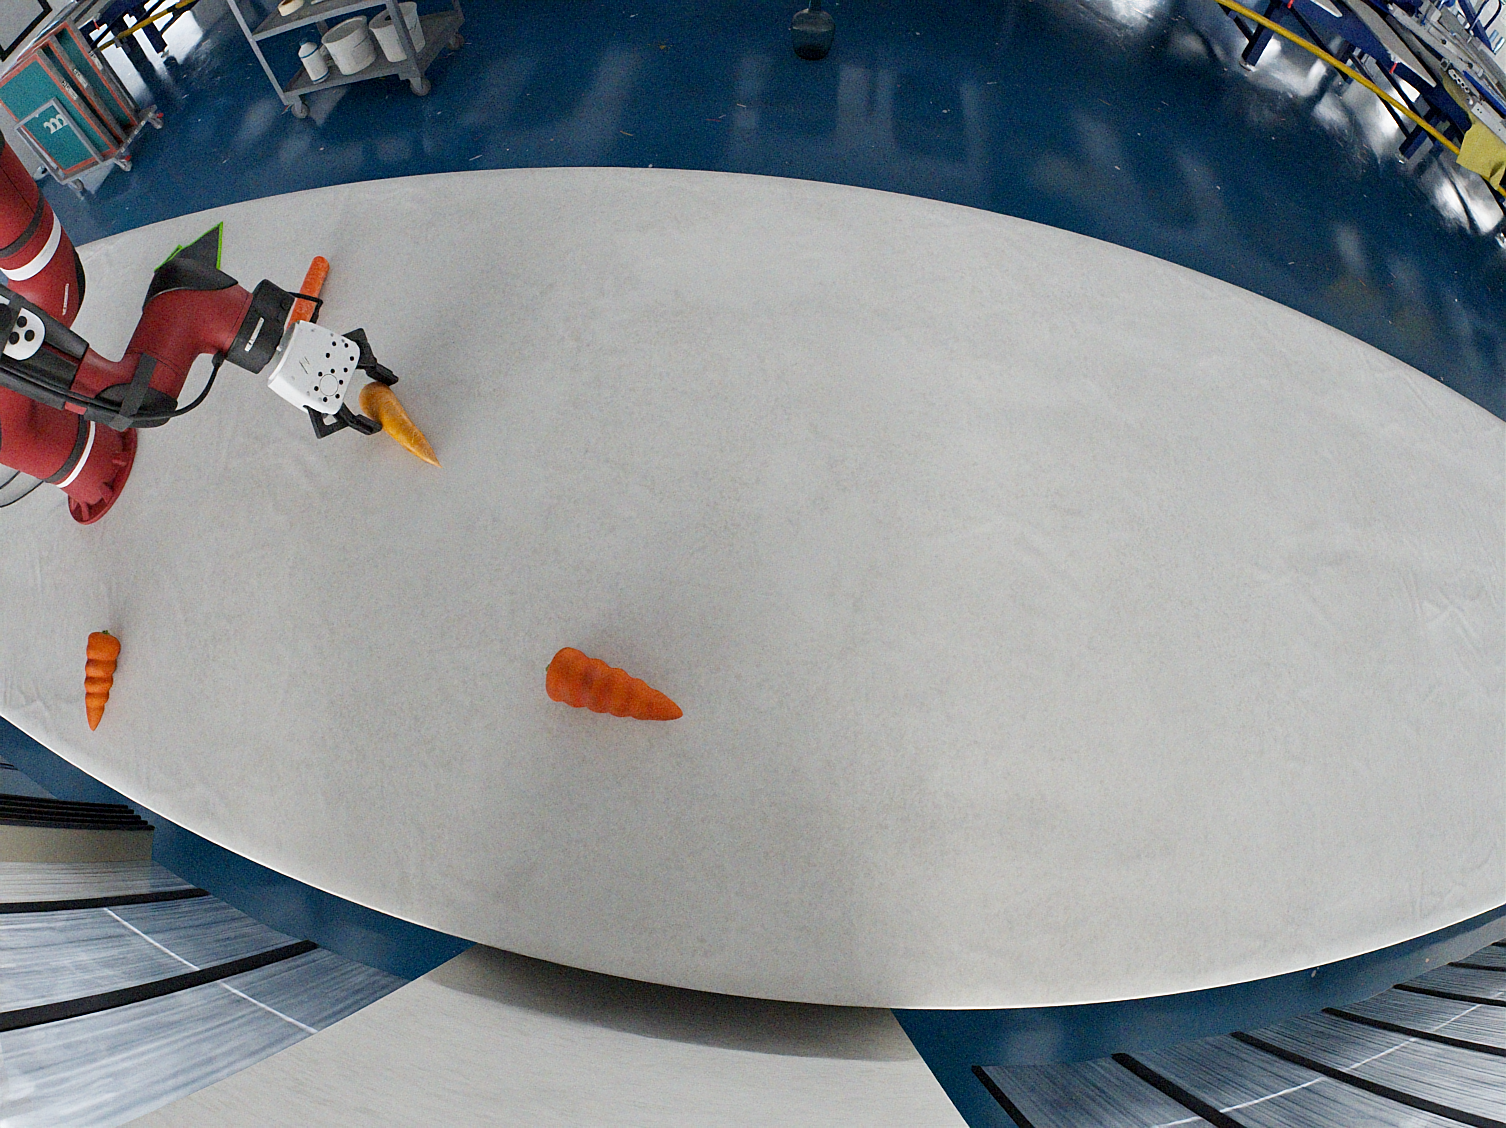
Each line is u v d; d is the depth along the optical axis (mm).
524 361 842
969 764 693
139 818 1253
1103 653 727
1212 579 754
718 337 849
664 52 2234
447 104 2172
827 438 805
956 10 2406
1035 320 866
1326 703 700
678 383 828
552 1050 534
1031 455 801
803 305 866
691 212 918
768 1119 459
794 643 733
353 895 642
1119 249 917
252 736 694
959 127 2093
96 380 434
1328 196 2171
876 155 2025
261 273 919
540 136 2072
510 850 666
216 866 1346
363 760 691
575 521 775
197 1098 251
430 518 777
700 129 2063
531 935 638
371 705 709
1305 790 667
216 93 2440
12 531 780
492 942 634
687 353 842
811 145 2036
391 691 715
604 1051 558
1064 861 658
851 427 810
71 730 679
